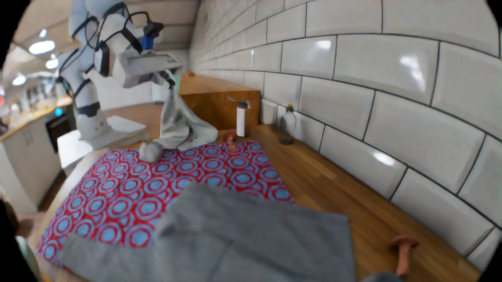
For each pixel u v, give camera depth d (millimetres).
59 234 71
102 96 3991
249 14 556
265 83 538
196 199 201
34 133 580
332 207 203
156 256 109
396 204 191
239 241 149
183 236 128
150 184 215
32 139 542
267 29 466
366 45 206
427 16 95
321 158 333
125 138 475
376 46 191
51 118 908
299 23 335
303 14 316
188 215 173
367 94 230
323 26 276
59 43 1642
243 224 171
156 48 4446
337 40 260
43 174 668
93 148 360
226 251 122
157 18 3075
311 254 133
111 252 95
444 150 118
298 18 333
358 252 131
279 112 489
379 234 147
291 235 158
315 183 255
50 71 2193
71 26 212
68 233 82
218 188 226
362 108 244
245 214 185
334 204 208
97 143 394
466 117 84
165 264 101
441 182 122
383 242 134
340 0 216
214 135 389
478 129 68
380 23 171
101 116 470
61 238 69
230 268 106
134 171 237
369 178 244
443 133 119
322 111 334
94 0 173
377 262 112
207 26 1416
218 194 215
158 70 288
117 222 135
